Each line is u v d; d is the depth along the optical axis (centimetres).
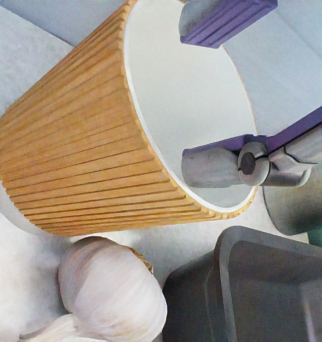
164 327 31.6
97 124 18.5
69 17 31.0
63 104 19.9
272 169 13.0
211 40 17.1
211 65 25.5
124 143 18.0
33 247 26.1
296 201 48.0
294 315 47.7
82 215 22.2
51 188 21.8
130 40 24.2
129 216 21.1
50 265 26.6
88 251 24.4
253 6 14.7
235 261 35.6
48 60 31.1
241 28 16.2
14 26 29.6
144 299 23.7
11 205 24.2
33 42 30.5
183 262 36.2
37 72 30.0
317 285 49.1
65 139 20.0
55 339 24.0
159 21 23.4
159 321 24.6
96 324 23.2
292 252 37.0
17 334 23.9
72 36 32.8
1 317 23.5
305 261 40.7
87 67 19.1
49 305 25.8
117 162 18.7
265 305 43.7
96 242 25.1
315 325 49.0
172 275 32.8
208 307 29.1
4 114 24.5
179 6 22.8
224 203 22.5
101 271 23.3
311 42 35.6
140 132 17.5
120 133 18.0
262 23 33.1
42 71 30.4
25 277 25.2
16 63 28.9
